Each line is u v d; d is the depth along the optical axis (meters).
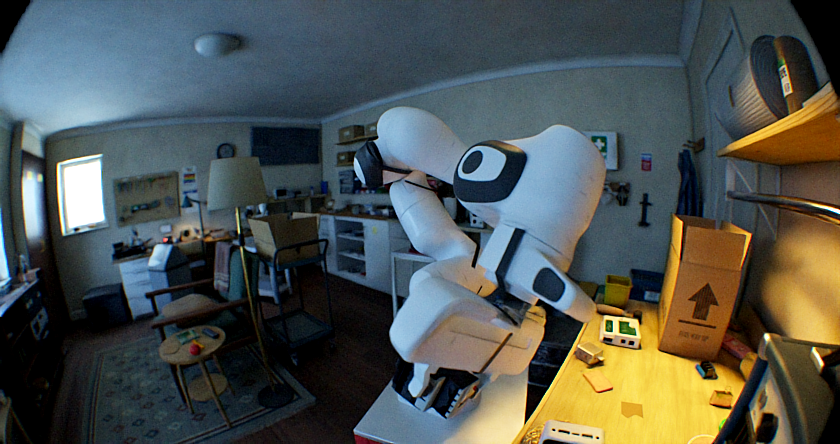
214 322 1.732
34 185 1.317
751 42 0.335
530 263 0.250
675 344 0.526
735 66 0.534
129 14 0.760
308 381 1.860
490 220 0.357
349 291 3.568
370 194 4.104
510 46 1.948
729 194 0.508
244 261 1.453
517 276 0.254
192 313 1.499
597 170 0.250
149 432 1.091
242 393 1.643
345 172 4.252
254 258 1.898
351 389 1.801
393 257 2.376
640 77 1.671
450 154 0.496
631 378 0.491
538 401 1.580
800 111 0.104
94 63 0.981
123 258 2.294
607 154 1.948
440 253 0.703
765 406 0.085
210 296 3.303
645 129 1.767
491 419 0.637
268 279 3.239
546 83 2.245
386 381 1.893
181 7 0.940
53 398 0.891
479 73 2.619
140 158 2.668
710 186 1.131
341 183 4.328
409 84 3.070
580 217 0.253
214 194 1.228
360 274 3.760
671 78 1.488
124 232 2.639
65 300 1.977
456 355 0.268
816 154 0.140
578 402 0.462
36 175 1.349
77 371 1.323
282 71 2.297
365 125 3.929
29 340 0.814
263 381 1.801
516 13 1.430
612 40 1.501
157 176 2.881
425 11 1.491
